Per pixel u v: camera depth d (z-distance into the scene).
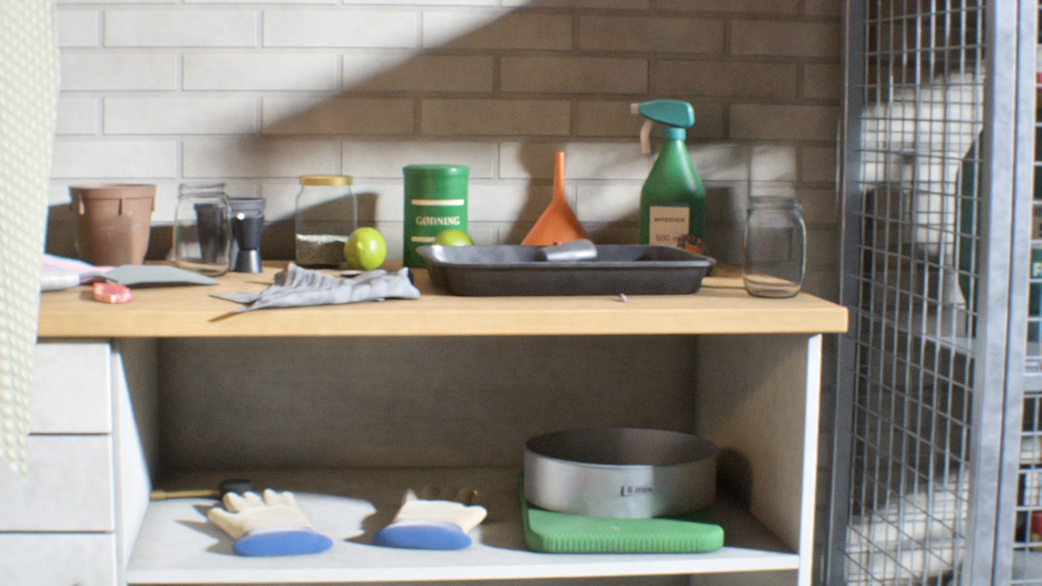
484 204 2.558
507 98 2.544
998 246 2.033
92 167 2.468
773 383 2.183
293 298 1.913
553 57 2.547
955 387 2.699
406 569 1.995
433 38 2.519
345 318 1.911
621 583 2.632
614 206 2.586
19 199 0.134
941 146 2.650
